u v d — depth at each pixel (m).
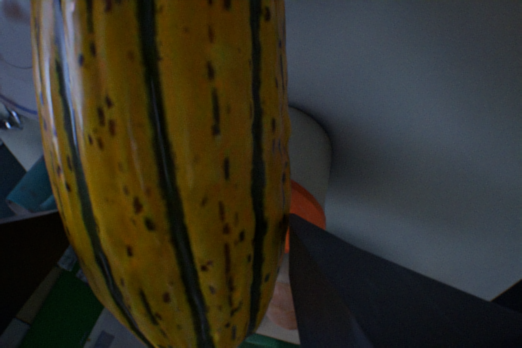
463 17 0.133
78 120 0.067
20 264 0.085
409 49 0.159
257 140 0.083
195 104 0.069
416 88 0.175
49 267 0.097
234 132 0.076
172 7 0.062
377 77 0.180
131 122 0.067
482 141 0.183
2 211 1.553
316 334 0.055
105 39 0.062
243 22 0.072
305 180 0.186
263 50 0.079
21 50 0.253
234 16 0.070
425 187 0.233
